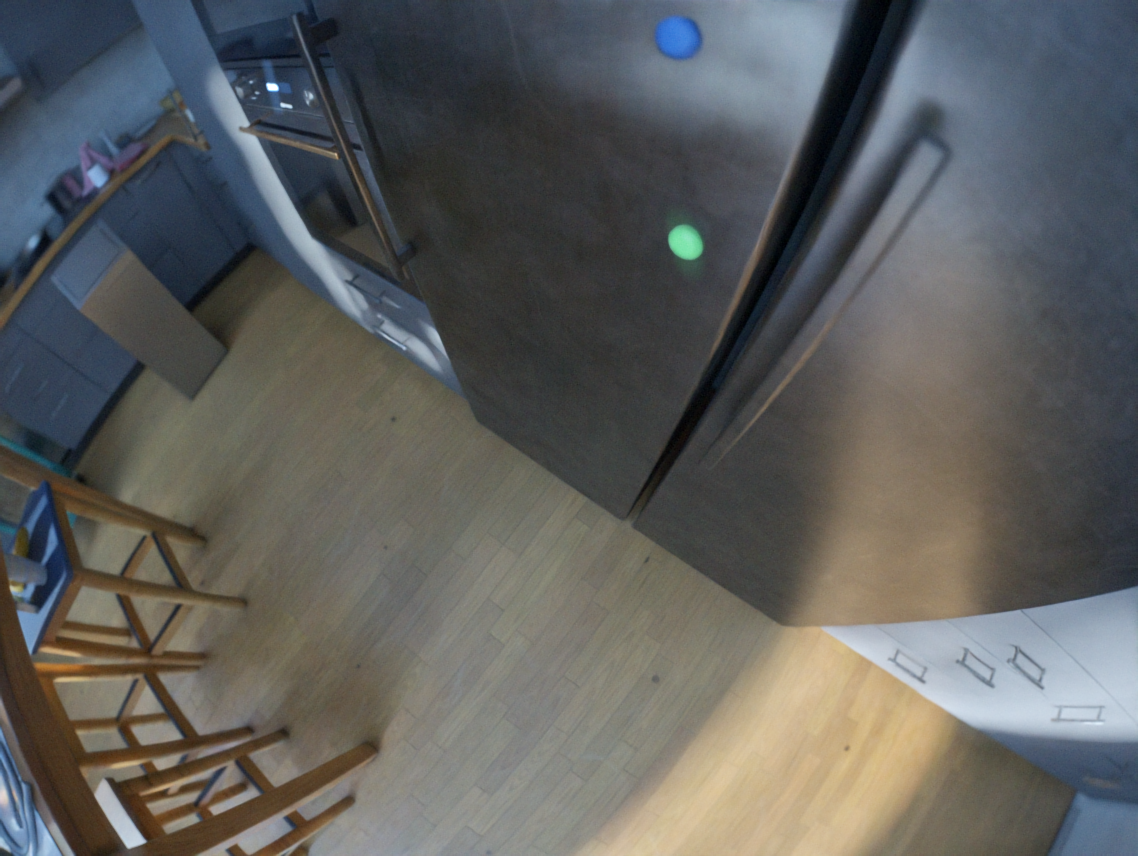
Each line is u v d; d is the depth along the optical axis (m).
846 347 0.343
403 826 0.986
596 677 1.196
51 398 1.205
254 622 1.246
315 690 1.164
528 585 1.314
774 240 0.380
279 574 1.320
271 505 1.422
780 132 0.233
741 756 1.067
